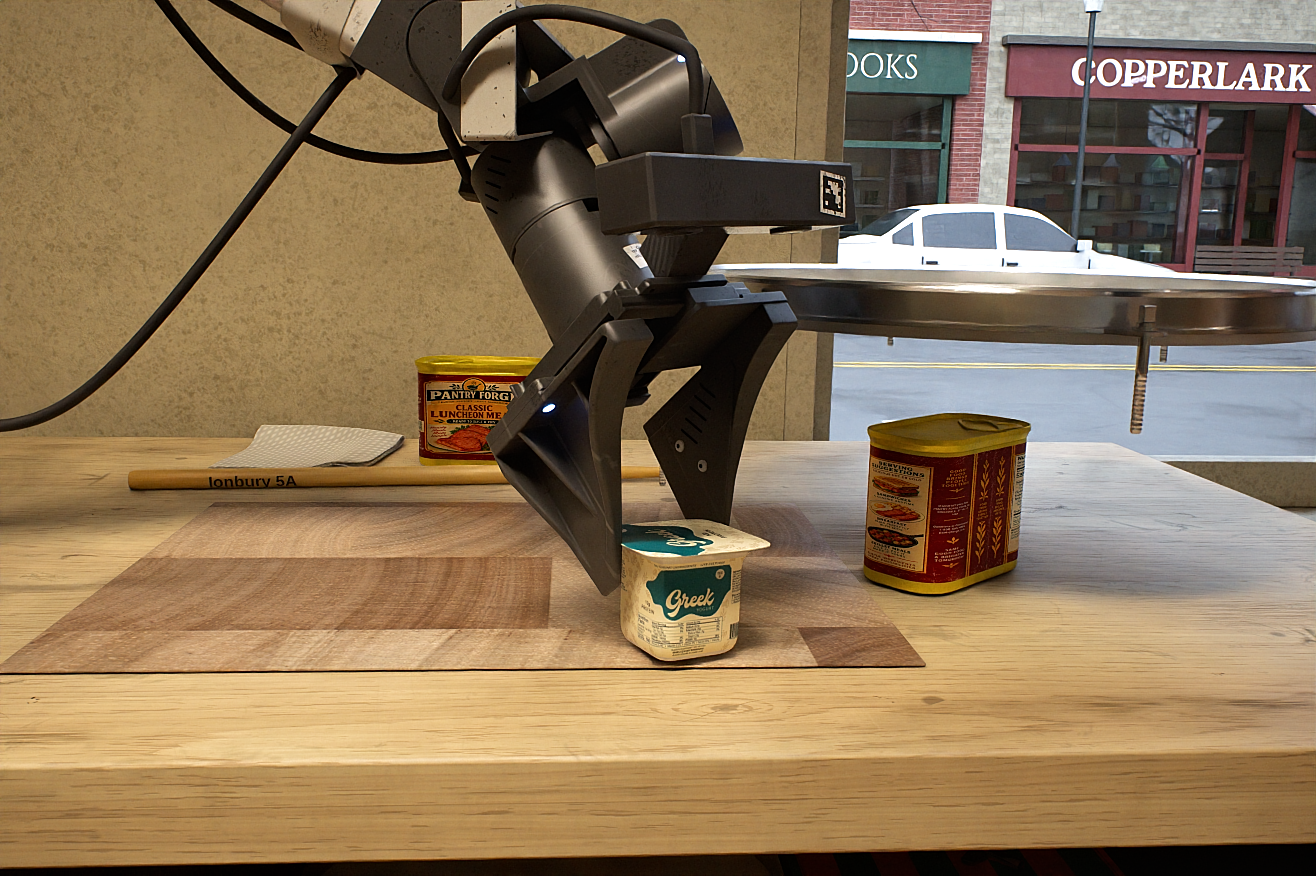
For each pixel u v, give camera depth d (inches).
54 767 15.34
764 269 31.67
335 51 19.83
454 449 34.55
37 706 17.16
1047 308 19.61
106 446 37.32
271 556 24.93
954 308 20.00
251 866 31.66
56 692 17.68
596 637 20.30
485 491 31.84
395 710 17.24
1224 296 19.81
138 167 40.14
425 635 20.24
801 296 21.58
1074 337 19.59
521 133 20.17
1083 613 22.31
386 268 41.34
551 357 19.23
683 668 19.11
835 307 21.10
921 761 16.15
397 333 41.79
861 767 16.11
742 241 42.01
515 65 18.78
